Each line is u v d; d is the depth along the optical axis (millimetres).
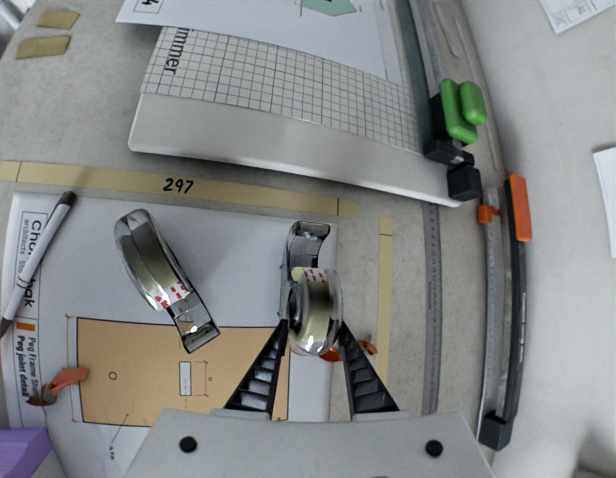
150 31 205
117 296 178
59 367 152
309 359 230
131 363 175
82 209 174
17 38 150
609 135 230
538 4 293
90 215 176
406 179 271
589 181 263
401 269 279
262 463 68
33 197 158
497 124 412
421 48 322
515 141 379
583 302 262
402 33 309
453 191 285
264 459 70
